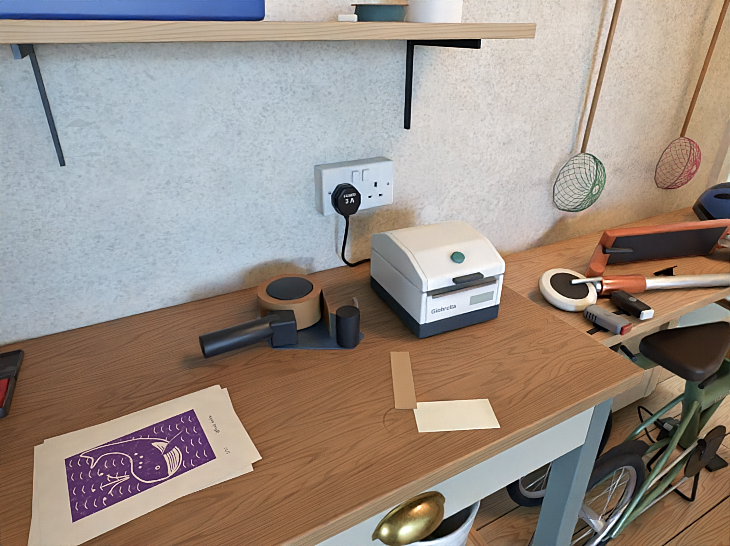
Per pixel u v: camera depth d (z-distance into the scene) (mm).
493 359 704
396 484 512
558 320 798
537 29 982
